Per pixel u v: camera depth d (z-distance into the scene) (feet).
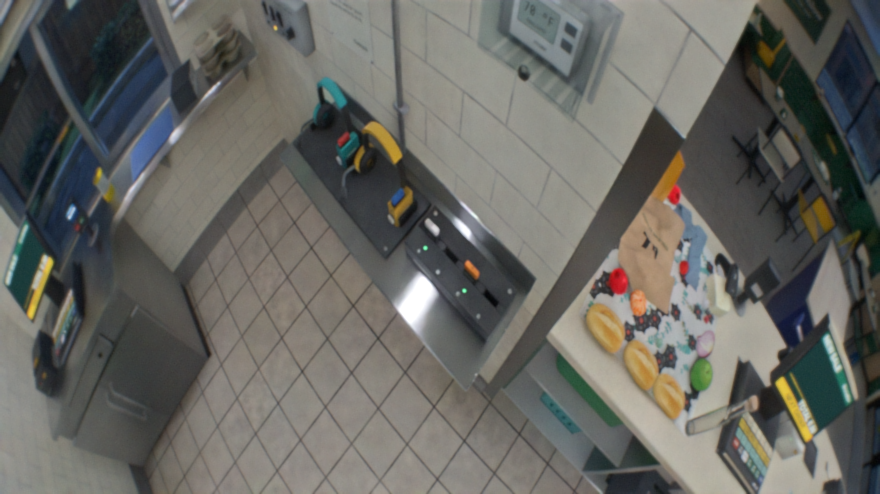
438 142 2.461
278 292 5.862
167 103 3.675
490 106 1.857
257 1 3.487
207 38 3.554
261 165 6.354
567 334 2.793
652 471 3.738
